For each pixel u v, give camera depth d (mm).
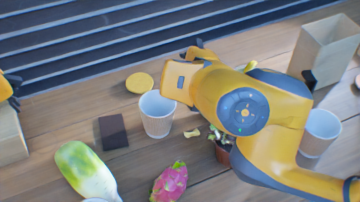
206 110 574
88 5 1235
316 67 1179
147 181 1045
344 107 1235
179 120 1181
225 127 548
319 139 1019
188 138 1140
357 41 1180
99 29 1304
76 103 1213
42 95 1230
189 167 1076
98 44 1351
